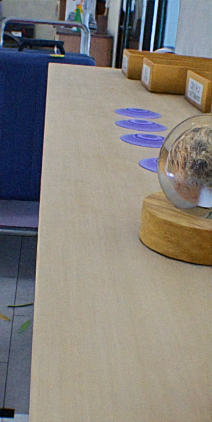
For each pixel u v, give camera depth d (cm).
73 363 26.3
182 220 37.8
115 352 27.4
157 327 29.9
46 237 39.3
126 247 39.0
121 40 421.9
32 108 244.2
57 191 48.4
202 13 186.5
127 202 47.4
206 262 37.3
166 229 37.7
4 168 250.2
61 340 27.9
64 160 57.2
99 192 49.1
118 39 421.6
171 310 31.6
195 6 196.2
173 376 26.0
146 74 107.1
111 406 23.7
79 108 83.0
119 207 46.2
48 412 22.9
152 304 32.1
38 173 252.2
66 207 45.0
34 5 754.7
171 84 102.9
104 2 491.0
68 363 26.2
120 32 420.3
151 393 24.7
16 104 243.1
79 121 74.7
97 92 97.7
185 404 24.2
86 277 34.4
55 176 52.1
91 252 37.8
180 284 34.7
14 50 252.6
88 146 63.2
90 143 64.5
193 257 37.3
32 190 254.0
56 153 59.3
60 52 248.4
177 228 37.3
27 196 254.9
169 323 30.3
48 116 75.9
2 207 264.5
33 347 27.3
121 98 94.3
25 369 187.8
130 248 38.9
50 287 32.8
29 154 249.5
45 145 61.9
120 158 59.8
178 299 32.9
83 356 26.9
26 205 269.7
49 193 47.7
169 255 37.9
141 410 23.6
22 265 258.6
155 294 33.2
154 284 34.4
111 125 74.3
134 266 36.4
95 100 90.3
